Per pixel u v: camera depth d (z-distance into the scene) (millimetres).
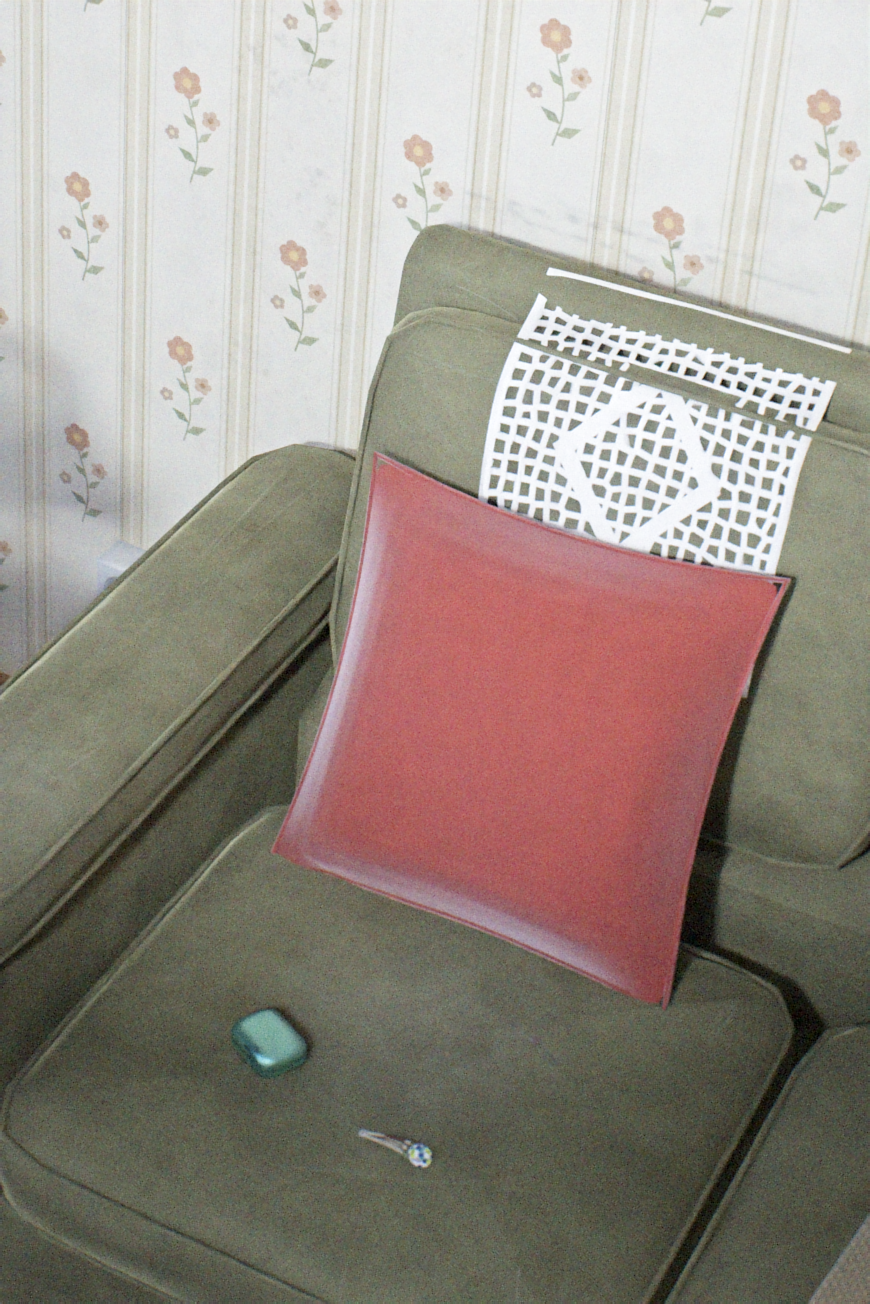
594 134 2469
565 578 2277
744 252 2445
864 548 2258
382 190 2608
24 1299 2211
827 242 2400
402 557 2331
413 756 2292
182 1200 2041
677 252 2479
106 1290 2147
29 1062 2173
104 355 2869
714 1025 2241
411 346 2420
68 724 2252
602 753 2229
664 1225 2057
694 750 2244
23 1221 2126
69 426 2937
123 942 2359
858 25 2300
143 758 2256
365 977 2258
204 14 2622
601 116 2458
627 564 2292
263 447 2816
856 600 2270
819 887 2373
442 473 2418
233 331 2770
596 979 2274
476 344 2401
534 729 2245
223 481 2638
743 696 2322
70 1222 2076
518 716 2251
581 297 2422
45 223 2832
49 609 3073
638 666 2235
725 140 2407
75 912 2250
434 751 2282
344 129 2600
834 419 2325
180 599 2417
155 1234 2037
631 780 2225
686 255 2476
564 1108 2140
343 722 2340
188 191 2722
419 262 2478
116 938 2343
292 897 2344
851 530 2259
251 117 2647
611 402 2342
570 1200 2056
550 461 2367
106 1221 2057
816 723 2306
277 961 2272
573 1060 2186
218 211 2714
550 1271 1992
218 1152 2077
